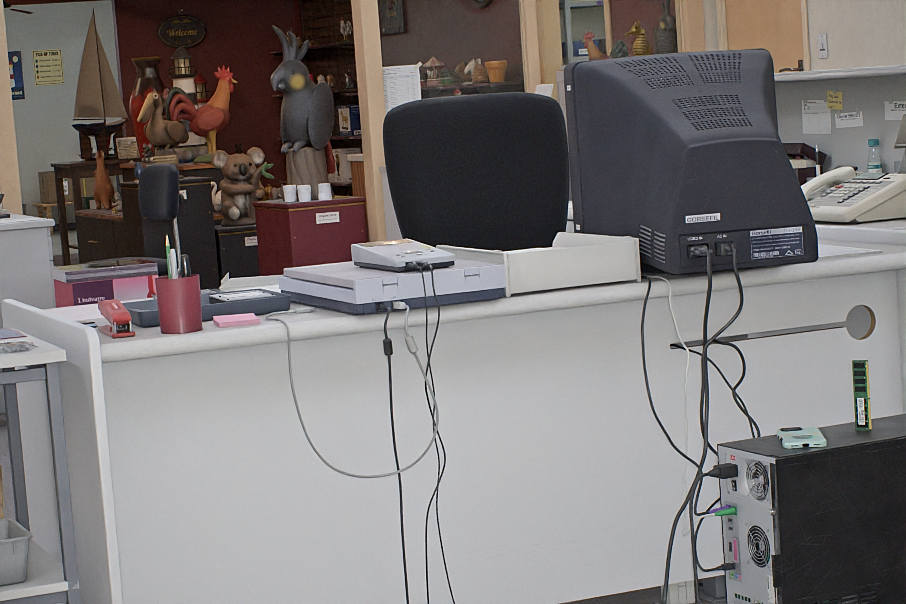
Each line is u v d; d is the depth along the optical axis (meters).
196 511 3.968
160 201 8.948
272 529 4.027
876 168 5.637
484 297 3.941
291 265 10.381
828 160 5.908
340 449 4.068
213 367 3.961
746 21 10.748
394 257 3.950
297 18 17.354
